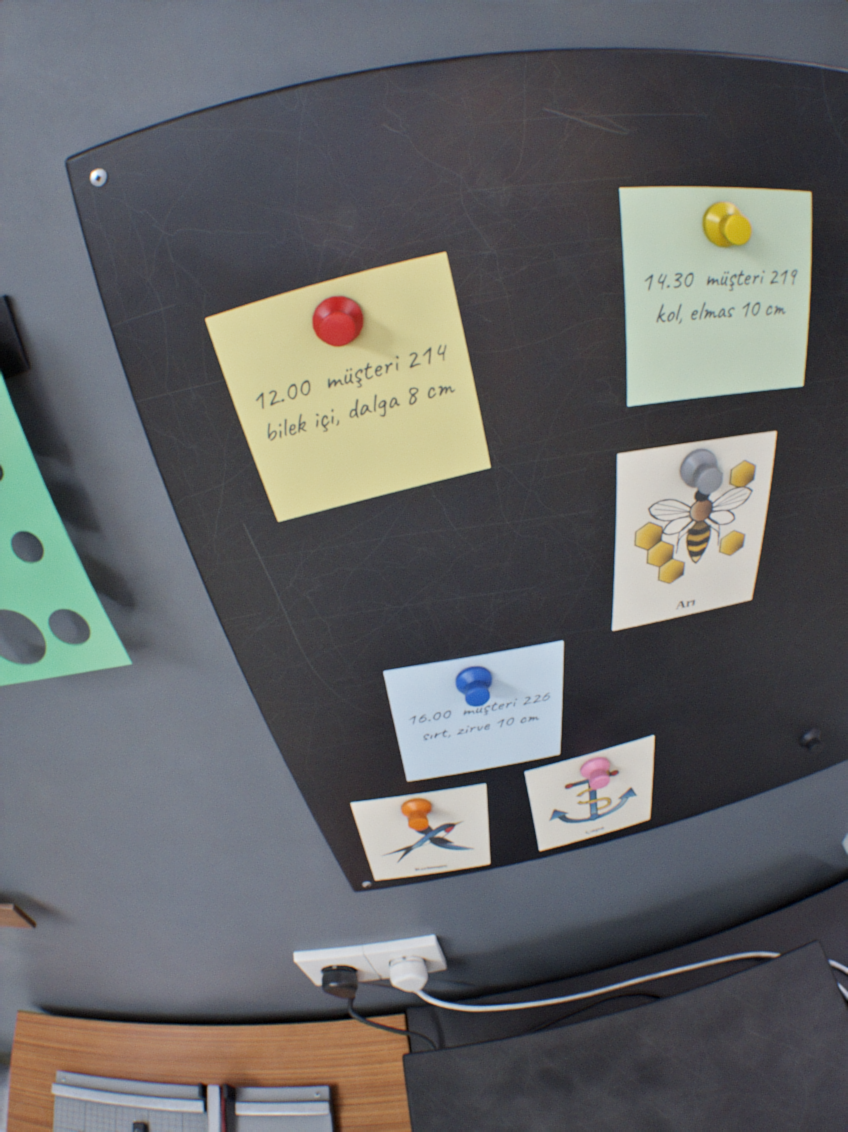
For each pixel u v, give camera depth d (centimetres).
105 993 70.3
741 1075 42.5
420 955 63.7
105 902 55.4
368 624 37.9
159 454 31.0
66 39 20.5
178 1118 58.8
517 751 45.4
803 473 35.8
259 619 36.9
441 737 43.6
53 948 62.0
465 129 24.6
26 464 28.8
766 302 29.9
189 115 22.8
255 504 33.1
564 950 70.4
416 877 53.6
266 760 45.1
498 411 31.9
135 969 65.1
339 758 43.8
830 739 51.6
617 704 44.2
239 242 26.2
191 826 48.8
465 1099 46.5
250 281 27.2
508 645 40.0
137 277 26.3
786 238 28.1
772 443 34.4
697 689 44.6
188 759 44.4
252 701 41.9
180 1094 61.9
